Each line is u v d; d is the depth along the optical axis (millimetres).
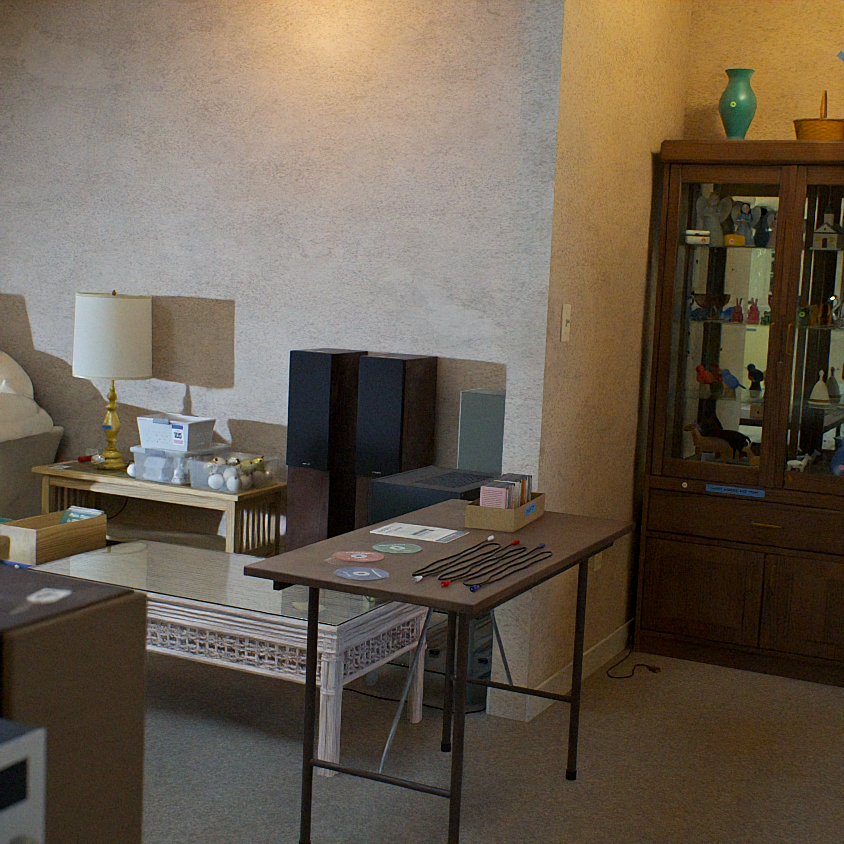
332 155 5737
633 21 4413
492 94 5385
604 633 4732
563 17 3855
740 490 4671
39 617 1169
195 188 6068
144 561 4225
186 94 6049
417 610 3969
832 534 4542
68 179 6393
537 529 3511
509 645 4093
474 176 5449
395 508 4298
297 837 3202
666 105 4827
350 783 3547
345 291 5762
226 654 3717
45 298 6516
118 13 6182
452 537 3344
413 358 5362
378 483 4322
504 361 5456
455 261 5518
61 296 6470
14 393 6231
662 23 4697
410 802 3440
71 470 5972
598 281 4334
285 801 3411
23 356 6609
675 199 4691
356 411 5643
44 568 4061
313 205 5799
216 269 6053
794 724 4177
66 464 6133
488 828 3303
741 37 4927
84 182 6351
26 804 1027
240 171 5953
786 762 3845
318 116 5752
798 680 4637
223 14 5926
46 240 6484
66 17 6319
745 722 4175
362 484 5421
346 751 3776
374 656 3771
